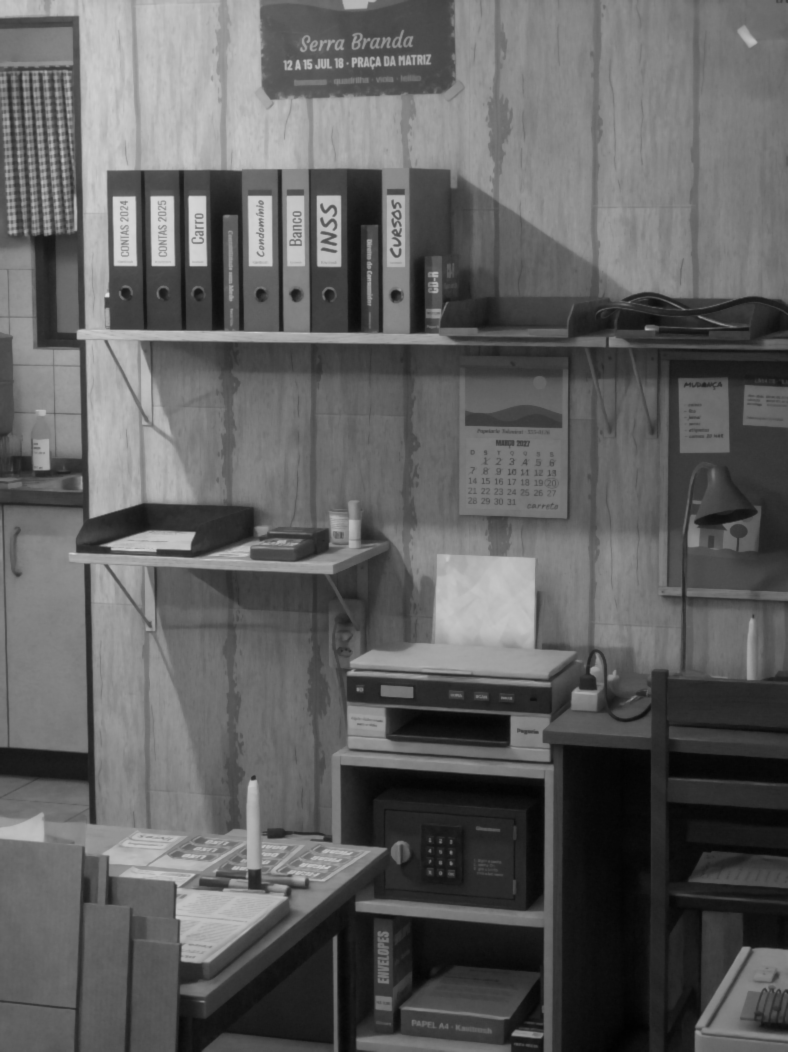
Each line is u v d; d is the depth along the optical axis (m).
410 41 5.001
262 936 3.124
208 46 5.137
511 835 4.730
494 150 4.978
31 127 7.511
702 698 4.330
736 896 4.422
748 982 3.255
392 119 5.035
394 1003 4.872
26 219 7.594
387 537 5.155
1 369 7.503
